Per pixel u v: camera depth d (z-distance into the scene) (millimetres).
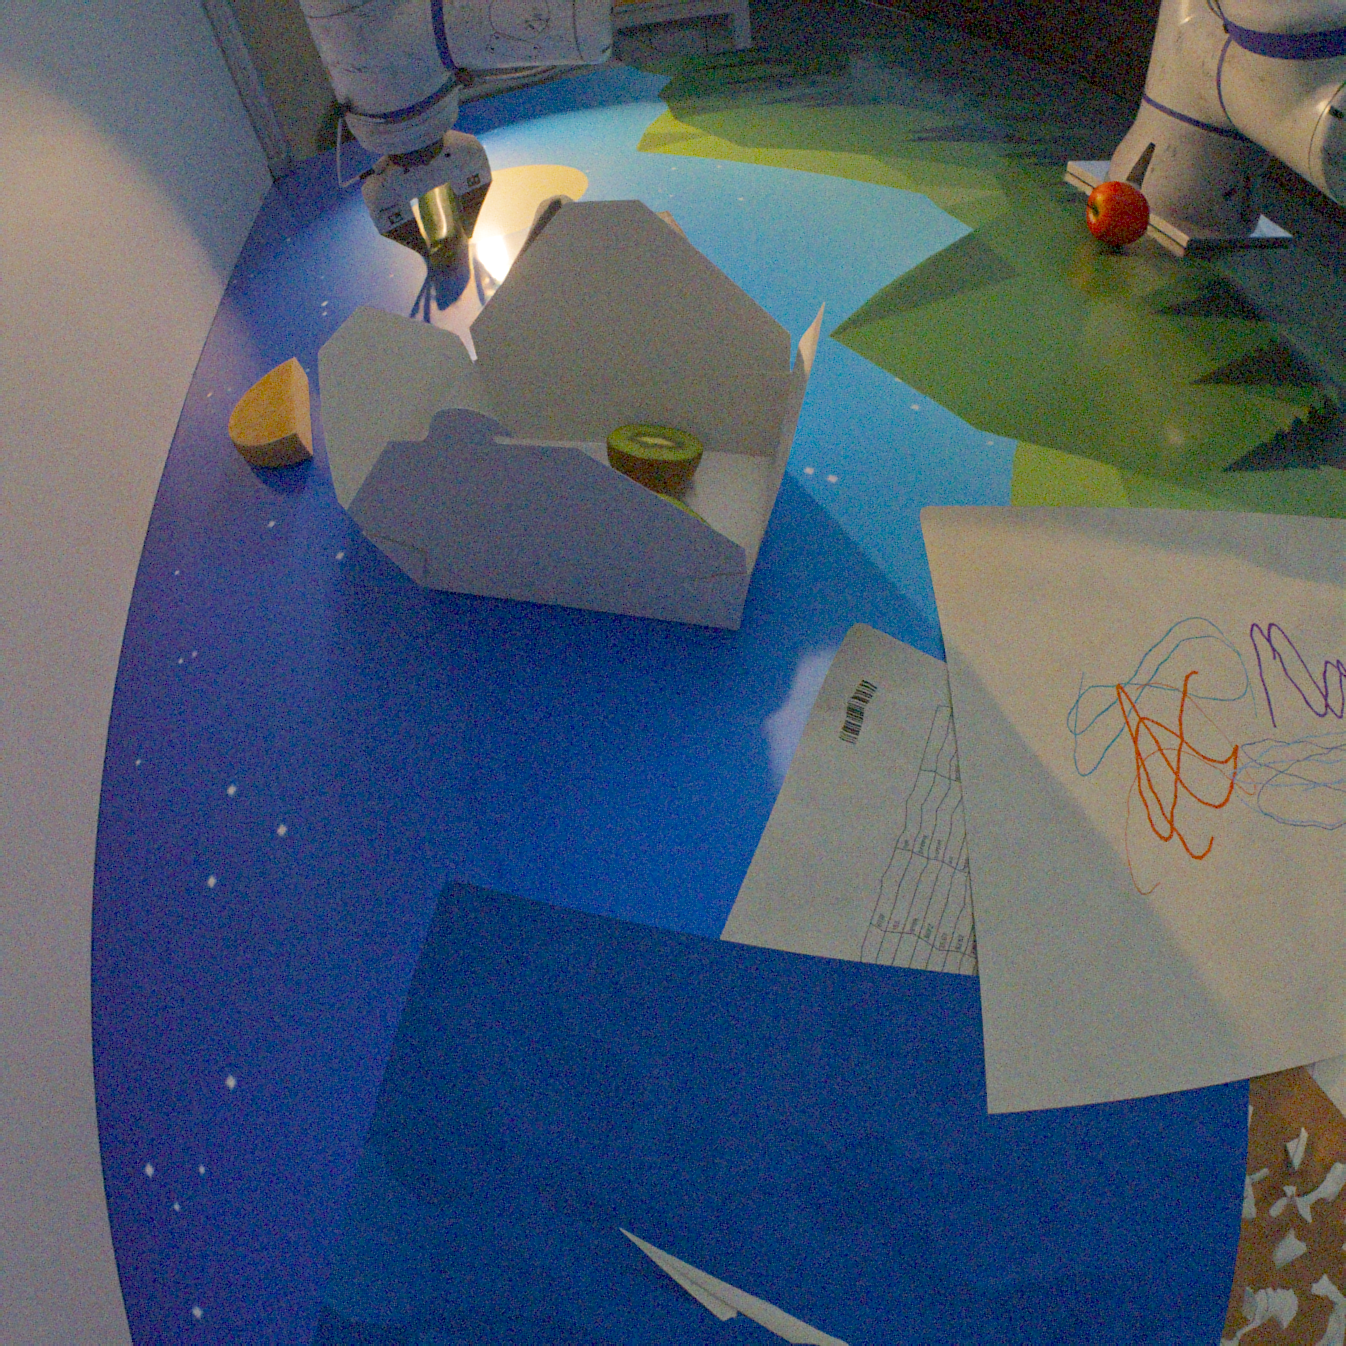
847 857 321
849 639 355
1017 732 340
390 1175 263
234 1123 277
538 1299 228
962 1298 204
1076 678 352
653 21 1553
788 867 322
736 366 412
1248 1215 198
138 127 554
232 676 421
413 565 401
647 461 411
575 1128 269
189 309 658
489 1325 224
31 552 367
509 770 365
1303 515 391
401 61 400
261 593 456
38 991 277
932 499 428
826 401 486
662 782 352
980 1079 255
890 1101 257
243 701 409
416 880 338
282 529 487
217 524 504
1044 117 823
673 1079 277
